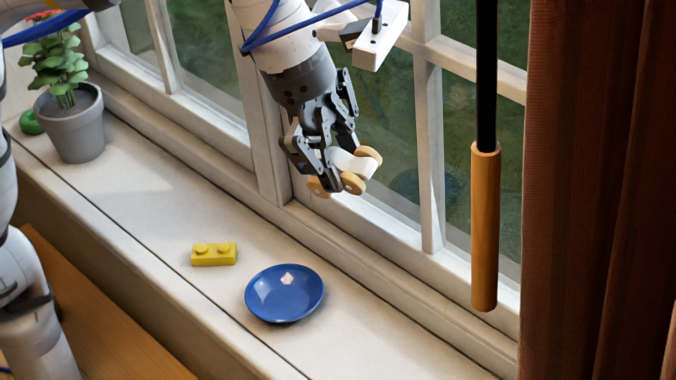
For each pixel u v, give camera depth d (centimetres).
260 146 135.5
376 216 129.5
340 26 97.3
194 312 132.4
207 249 138.9
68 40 148.5
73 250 176.2
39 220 184.2
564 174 48.8
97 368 153.2
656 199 45.0
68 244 176.8
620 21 39.4
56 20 103.7
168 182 155.2
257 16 95.0
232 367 142.0
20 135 169.2
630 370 53.7
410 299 125.7
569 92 45.5
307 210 138.7
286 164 136.7
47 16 148.1
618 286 47.6
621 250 45.8
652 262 48.3
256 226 145.1
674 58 39.5
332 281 134.8
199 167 154.9
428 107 108.4
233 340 127.7
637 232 45.8
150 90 160.8
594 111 47.2
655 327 52.3
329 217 136.4
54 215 174.1
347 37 95.1
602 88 46.5
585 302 49.8
